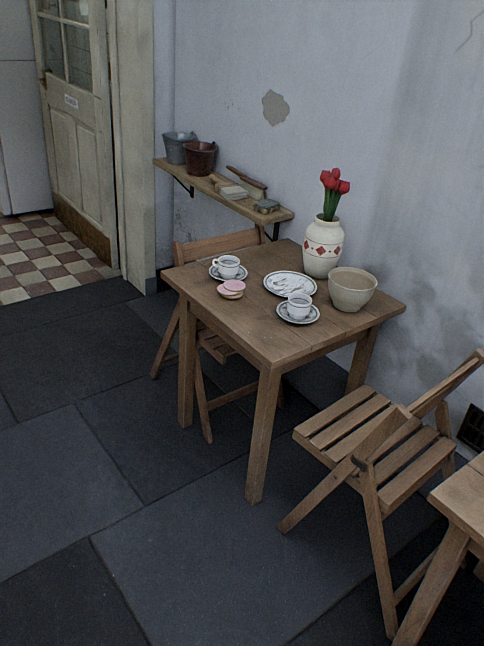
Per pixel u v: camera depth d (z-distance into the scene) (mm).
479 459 1243
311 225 1873
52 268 3351
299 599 1680
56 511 1878
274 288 1845
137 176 2794
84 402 2355
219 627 1588
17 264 3358
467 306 1670
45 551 1747
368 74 1718
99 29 2627
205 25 2306
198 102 2509
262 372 1641
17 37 3375
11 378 2450
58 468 2038
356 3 1679
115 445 2159
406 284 1837
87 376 2505
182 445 2189
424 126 1613
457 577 1787
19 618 1563
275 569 1760
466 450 1832
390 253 1854
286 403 2458
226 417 2349
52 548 1759
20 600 1607
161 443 2189
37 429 2198
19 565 1700
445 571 1250
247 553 1801
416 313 1838
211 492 2002
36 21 3220
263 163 2259
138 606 1621
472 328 1678
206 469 2093
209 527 1874
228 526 1884
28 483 1968
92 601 1623
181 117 2660
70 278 3263
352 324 1697
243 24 2116
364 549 1849
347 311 1754
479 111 1466
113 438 2190
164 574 1714
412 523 1956
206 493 1996
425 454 1613
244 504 1968
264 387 1656
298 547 1836
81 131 3161
